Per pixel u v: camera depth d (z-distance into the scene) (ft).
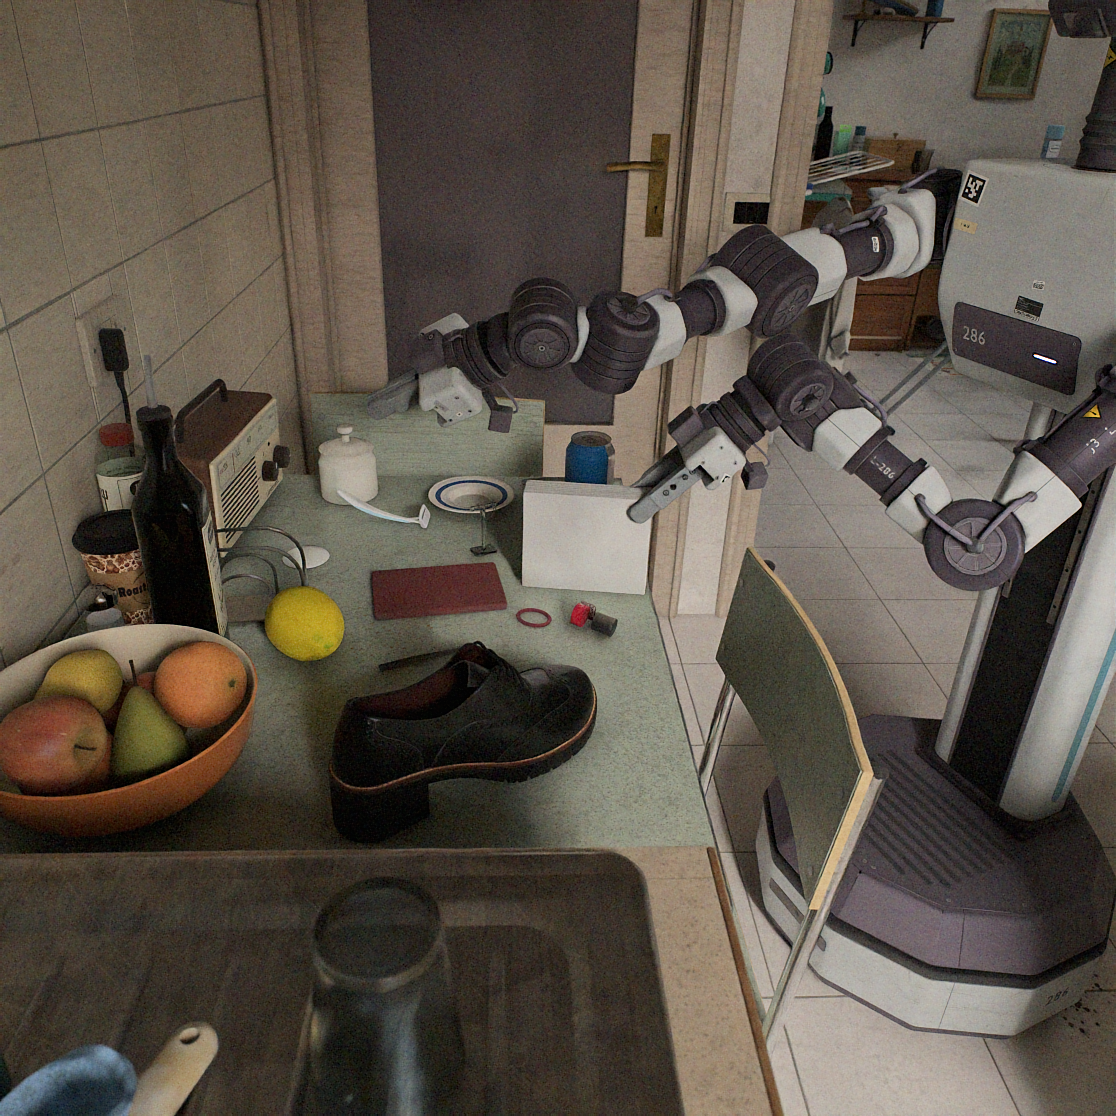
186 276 4.534
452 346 3.069
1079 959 4.419
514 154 6.592
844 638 7.872
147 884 1.692
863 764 2.465
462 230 6.820
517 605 3.523
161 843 2.432
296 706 2.949
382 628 3.357
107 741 2.475
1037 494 3.107
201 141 4.747
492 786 2.657
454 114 6.452
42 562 3.137
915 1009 4.468
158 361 4.174
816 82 6.154
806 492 10.490
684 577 7.966
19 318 2.987
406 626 3.373
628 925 1.641
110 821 2.261
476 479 4.415
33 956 1.577
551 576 3.613
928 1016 4.471
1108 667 4.390
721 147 6.287
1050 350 3.458
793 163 6.386
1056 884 4.502
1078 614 4.251
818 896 2.655
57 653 2.727
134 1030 1.466
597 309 2.967
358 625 3.369
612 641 3.328
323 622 3.052
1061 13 3.167
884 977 4.502
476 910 1.672
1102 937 4.472
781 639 3.250
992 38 14.665
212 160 4.926
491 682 2.522
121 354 3.523
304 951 1.602
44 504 3.149
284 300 6.542
